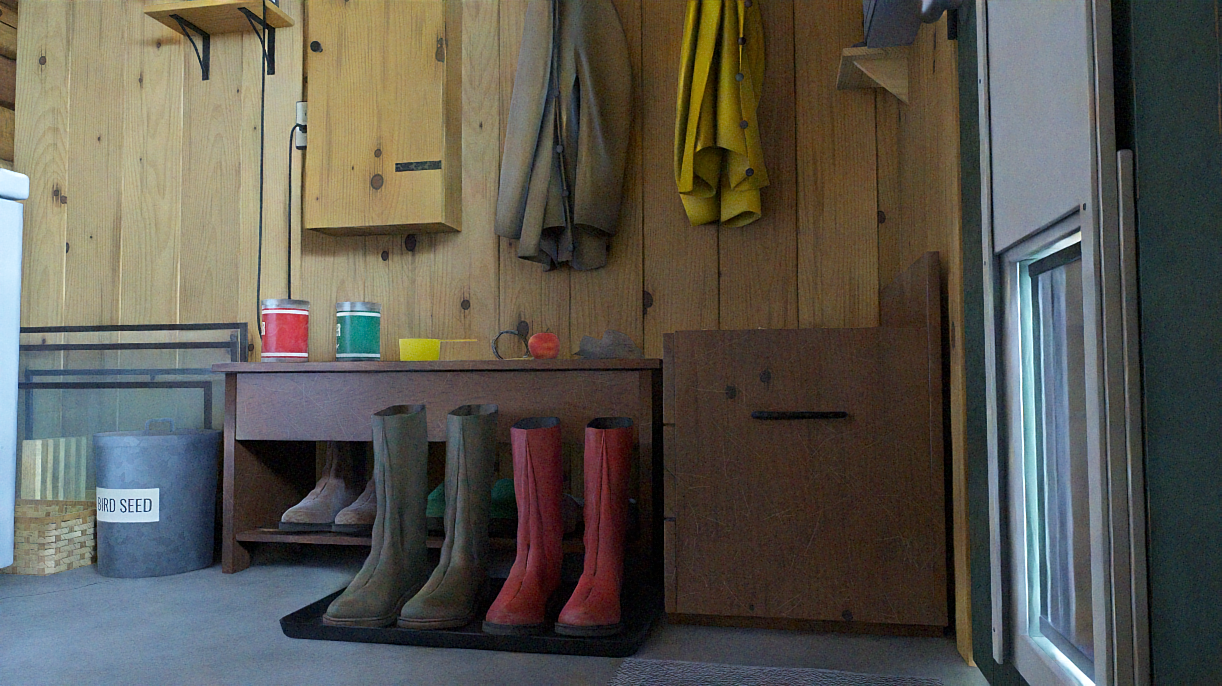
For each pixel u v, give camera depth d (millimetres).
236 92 2304
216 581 1757
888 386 1343
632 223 2071
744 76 1865
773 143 2012
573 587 1626
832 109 1989
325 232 2156
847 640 1338
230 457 1840
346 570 1854
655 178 2065
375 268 2200
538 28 1920
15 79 2453
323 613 1490
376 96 2073
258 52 2296
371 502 1878
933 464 1325
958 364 1251
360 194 2070
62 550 1843
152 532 1799
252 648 1312
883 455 1340
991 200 974
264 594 1647
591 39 2007
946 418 1427
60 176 2404
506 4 2161
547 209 1929
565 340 2091
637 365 1650
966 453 1228
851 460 1349
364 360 1961
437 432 1753
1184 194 562
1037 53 797
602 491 1472
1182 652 574
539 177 1939
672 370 1412
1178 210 571
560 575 1534
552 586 1496
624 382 1680
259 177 2279
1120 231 639
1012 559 946
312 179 2097
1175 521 581
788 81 2012
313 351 2224
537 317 2108
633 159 2078
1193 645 558
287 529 1811
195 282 2303
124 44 2382
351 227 2087
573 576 1786
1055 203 752
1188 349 559
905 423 1336
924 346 1335
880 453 1341
